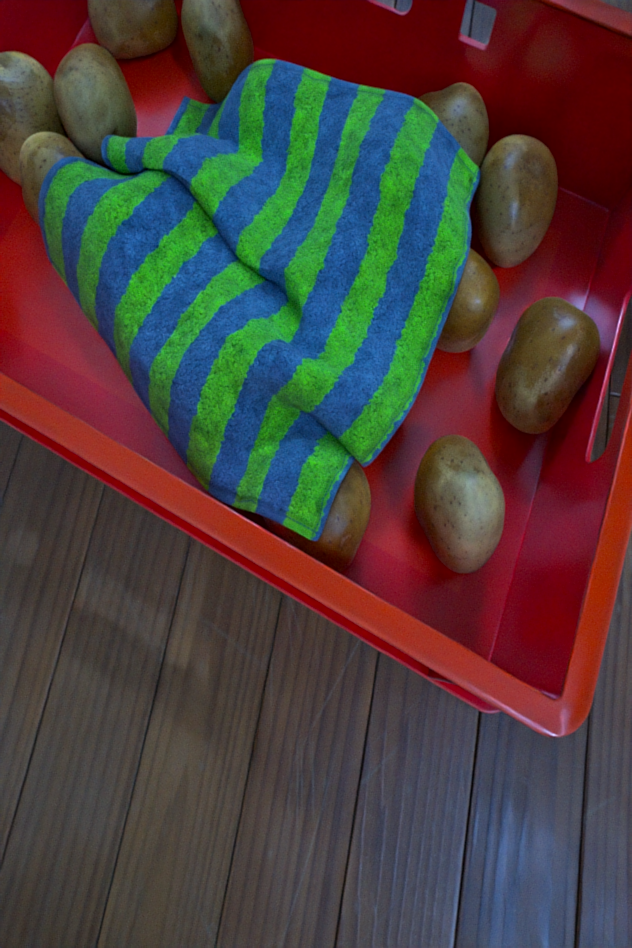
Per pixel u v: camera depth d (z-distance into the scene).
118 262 0.392
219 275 0.400
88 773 0.387
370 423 0.372
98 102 0.433
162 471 0.307
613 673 0.398
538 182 0.422
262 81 0.438
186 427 0.387
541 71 0.420
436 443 0.383
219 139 0.455
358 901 0.366
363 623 0.287
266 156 0.445
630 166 0.443
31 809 0.382
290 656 0.403
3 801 0.384
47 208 0.416
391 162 0.386
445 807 0.379
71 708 0.397
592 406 0.369
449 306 0.385
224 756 0.388
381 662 0.402
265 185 0.434
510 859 0.371
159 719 0.395
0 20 0.457
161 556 0.422
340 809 0.380
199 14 0.444
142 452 0.436
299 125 0.433
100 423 0.443
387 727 0.391
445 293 0.385
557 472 0.392
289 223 0.418
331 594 0.290
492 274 0.392
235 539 0.298
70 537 0.426
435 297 0.389
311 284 0.382
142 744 0.392
